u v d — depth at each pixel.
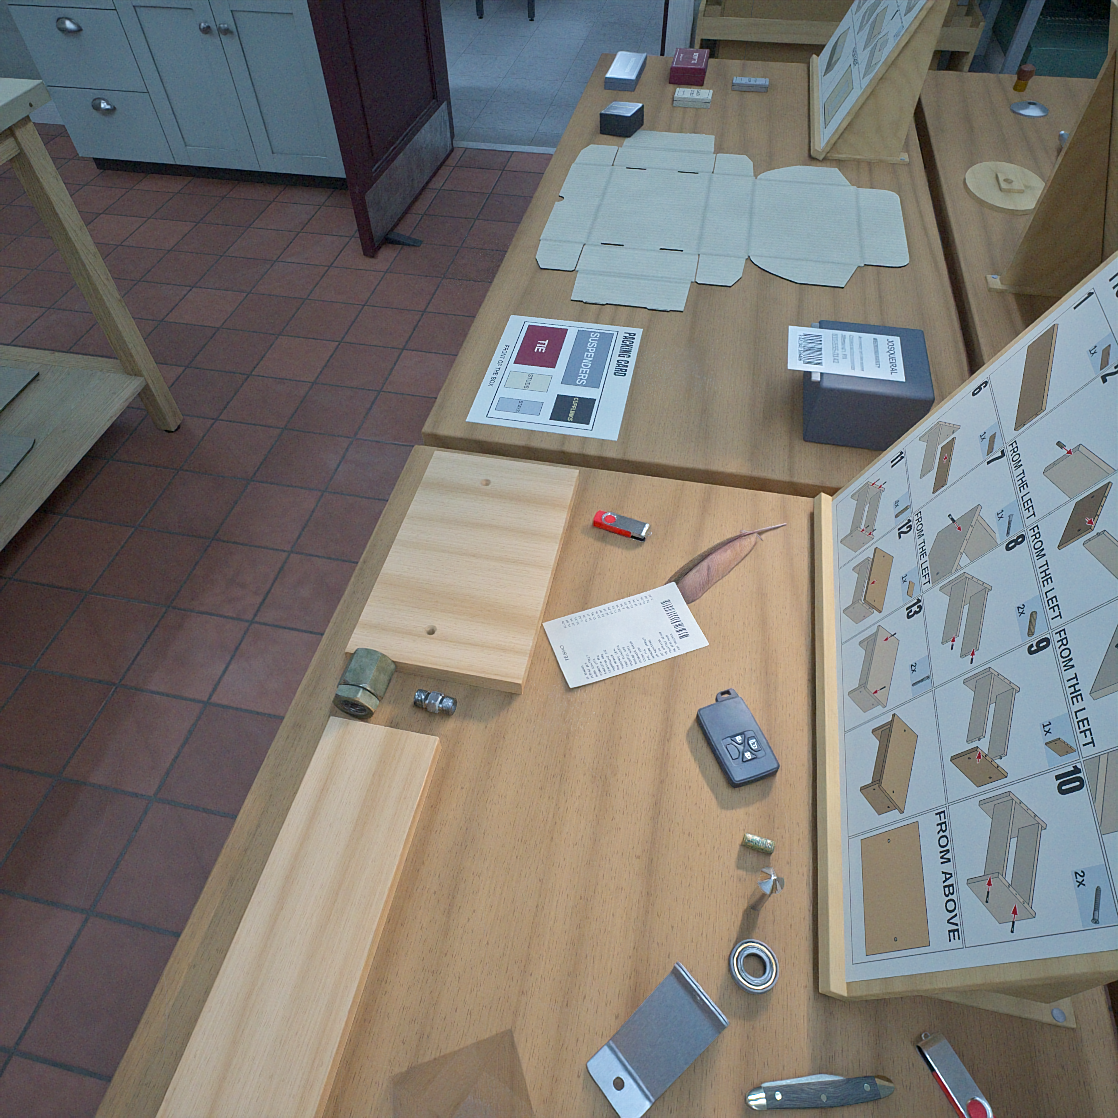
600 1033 0.470
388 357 2.326
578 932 0.507
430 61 2.868
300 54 2.621
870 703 0.557
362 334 2.406
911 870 0.459
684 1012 0.439
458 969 0.494
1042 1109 0.442
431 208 2.928
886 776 0.511
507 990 0.486
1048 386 0.519
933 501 0.585
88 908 1.326
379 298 2.536
